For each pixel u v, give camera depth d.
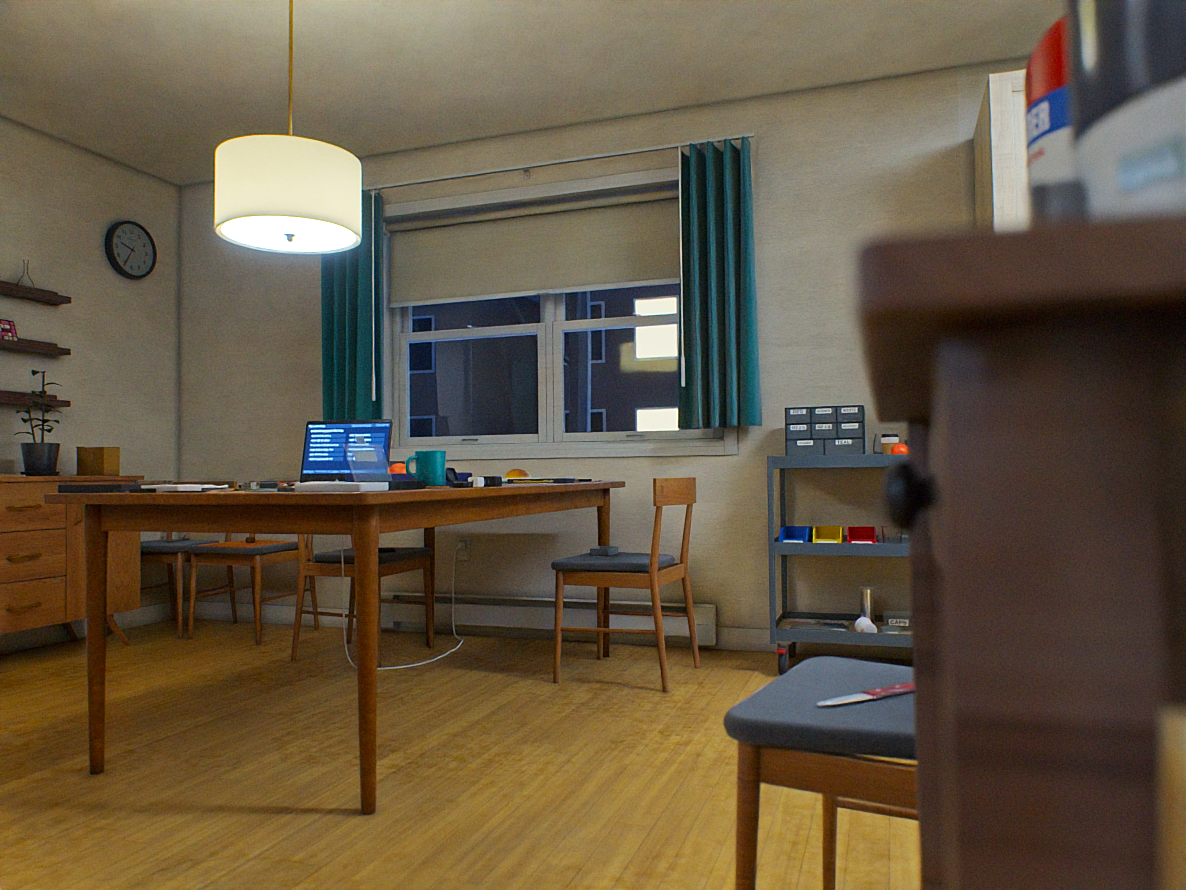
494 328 4.396
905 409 0.592
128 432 4.523
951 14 3.123
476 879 1.660
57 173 4.153
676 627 3.808
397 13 3.079
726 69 3.545
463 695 3.056
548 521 4.093
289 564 4.576
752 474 3.781
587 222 4.168
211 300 4.792
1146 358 0.228
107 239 4.400
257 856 1.768
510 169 4.098
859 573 3.624
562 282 4.199
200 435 4.795
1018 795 0.236
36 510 3.543
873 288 0.229
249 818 1.967
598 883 1.639
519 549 4.139
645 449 3.936
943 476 0.261
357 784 2.181
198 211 4.839
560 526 4.073
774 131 3.785
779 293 3.761
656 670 3.408
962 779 0.240
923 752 0.690
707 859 1.735
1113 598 0.229
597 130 4.059
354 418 4.329
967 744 0.240
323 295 4.375
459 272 4.386
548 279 4.224
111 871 1.701
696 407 3.742
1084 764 0.230
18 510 3.468
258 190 2.280
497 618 4.095
